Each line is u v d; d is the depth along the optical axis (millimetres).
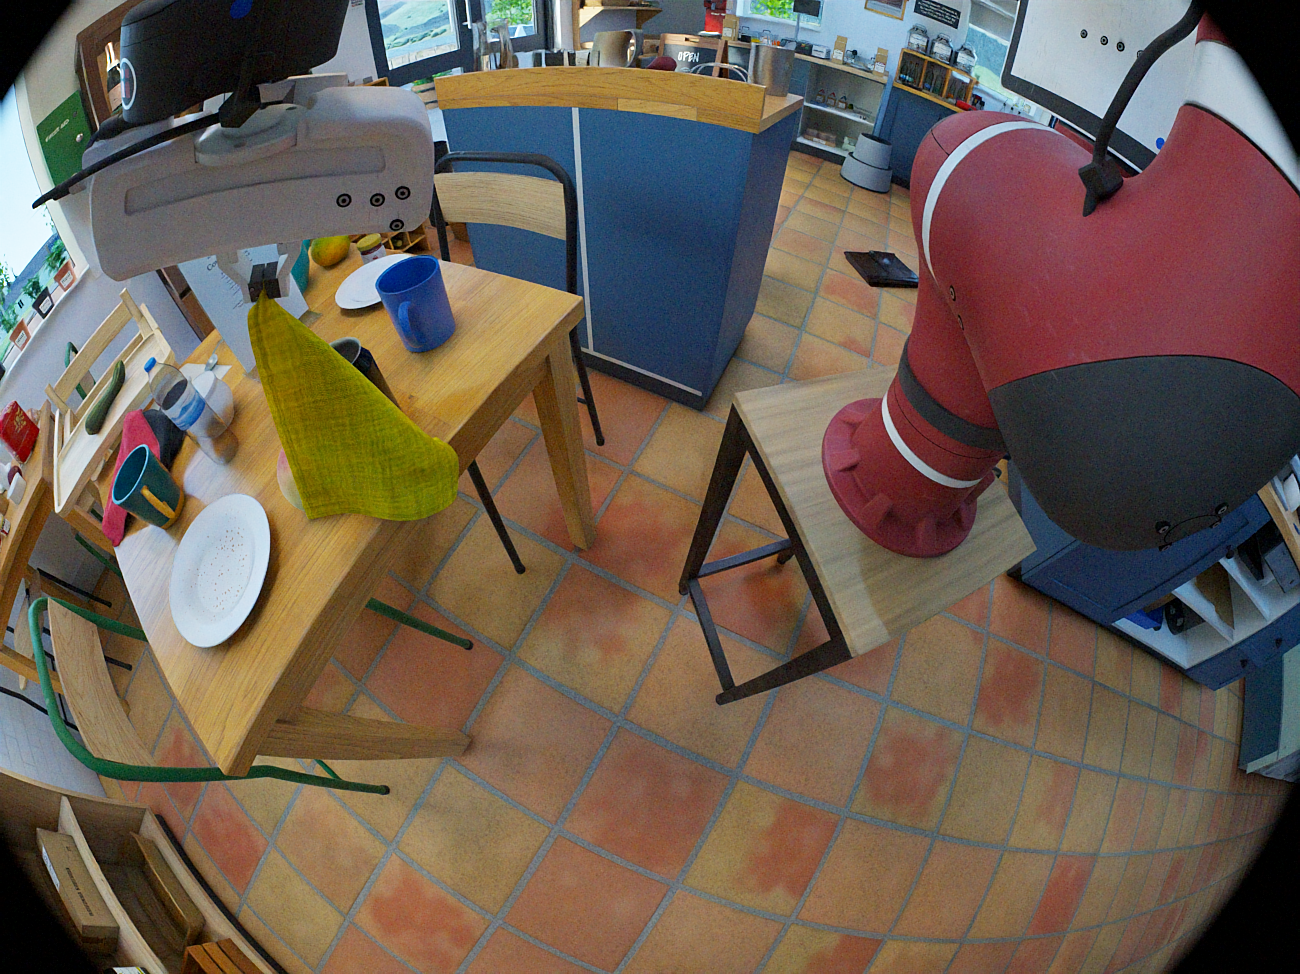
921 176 181
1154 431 67
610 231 1029
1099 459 90
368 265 611
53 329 532
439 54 1641
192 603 310
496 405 493
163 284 984
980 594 1076
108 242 85
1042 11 95
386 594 1075
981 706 894
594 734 915
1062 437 104
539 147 901
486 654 1008
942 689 936
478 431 481
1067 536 832
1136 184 56
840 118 2979
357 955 503
